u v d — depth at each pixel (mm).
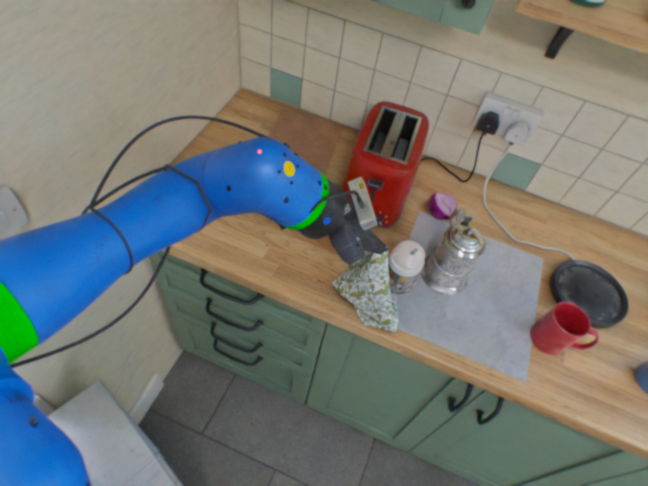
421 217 1178
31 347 492
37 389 1031
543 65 1025
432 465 1688
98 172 943
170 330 1626
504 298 1061
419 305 1020
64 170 852
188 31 1047
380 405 1379
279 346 1320
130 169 1042
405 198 1070
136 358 1452
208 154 666
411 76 1161
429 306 1022
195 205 648
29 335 476
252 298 1153
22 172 765
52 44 724
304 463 1637
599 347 1016
